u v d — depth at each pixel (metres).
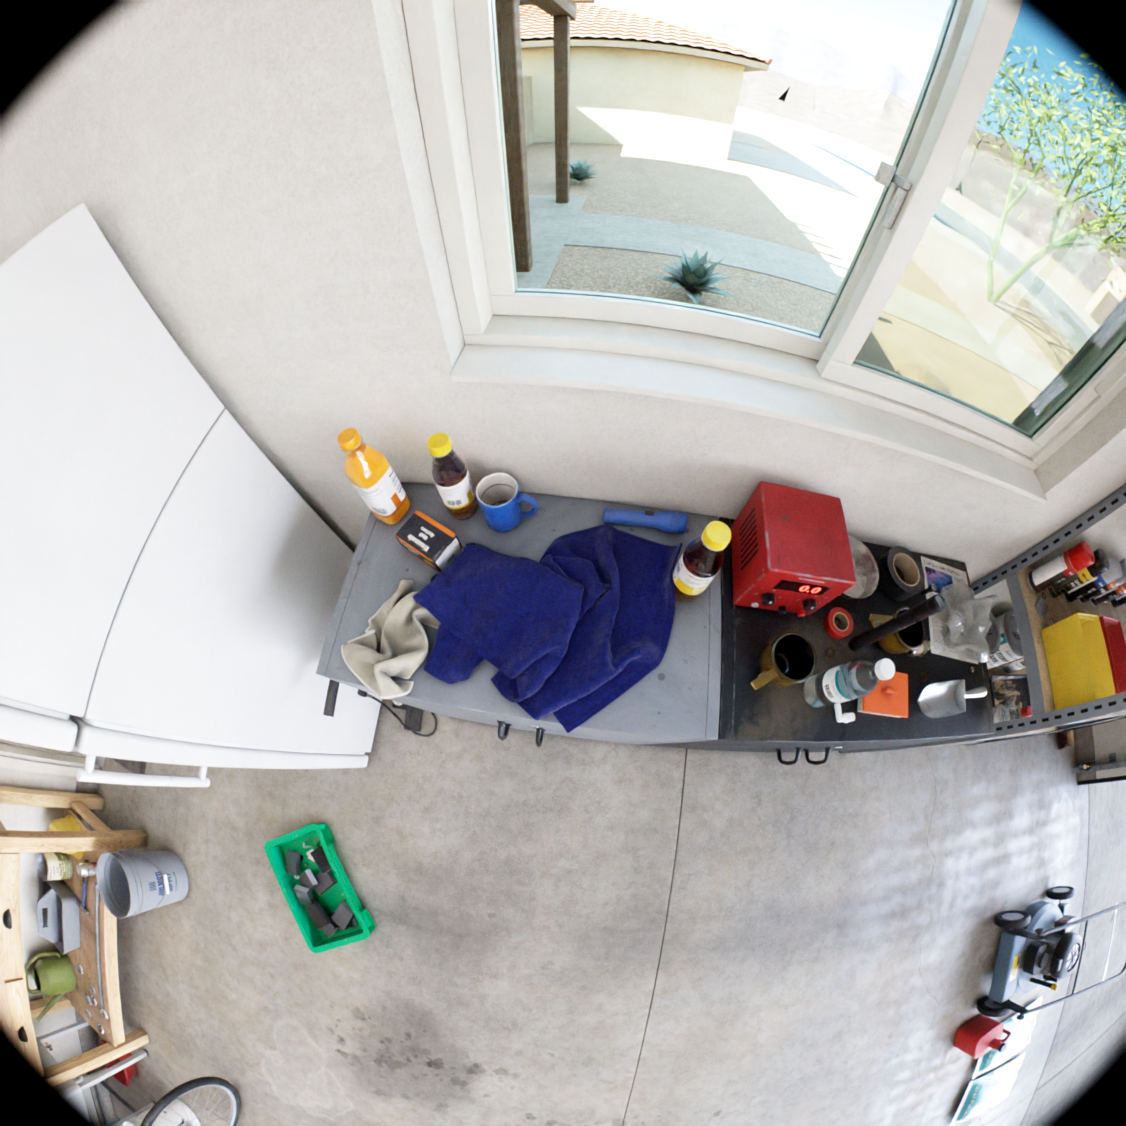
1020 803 1.176
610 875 1.236
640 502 0.820
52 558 0.292
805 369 0.543
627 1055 0.884
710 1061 0.845
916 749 1.375
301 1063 0.734
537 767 1.410
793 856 1.232
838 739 0.618
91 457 0.338
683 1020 0.951
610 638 0.699
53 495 0.283
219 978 0.866
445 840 1.280
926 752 1.364
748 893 1.181
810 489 0.686
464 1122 0.688
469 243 0.426
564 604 0.693
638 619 0.715
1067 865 0.934
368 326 0.485
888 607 0.726
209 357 0.513
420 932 1.112
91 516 0.355
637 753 1.432
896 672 0.641
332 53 0.150
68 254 0.186
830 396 0.545
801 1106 0.652
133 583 0.448
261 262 0.367
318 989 0.941
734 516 0.811
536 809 1.343
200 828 1.185
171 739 0.527
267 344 0.503
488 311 0.560
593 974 1.059
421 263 0.396
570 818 1.330
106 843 0.863
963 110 0.131
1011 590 0.709
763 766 1.396
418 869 1.225
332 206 0.313
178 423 0.495
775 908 1.143
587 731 0.773
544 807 1.346
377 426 0.690
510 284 0.527
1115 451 0.327
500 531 0.787
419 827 1.296
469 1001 0.991
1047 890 0.900
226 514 0.658
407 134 0.260
